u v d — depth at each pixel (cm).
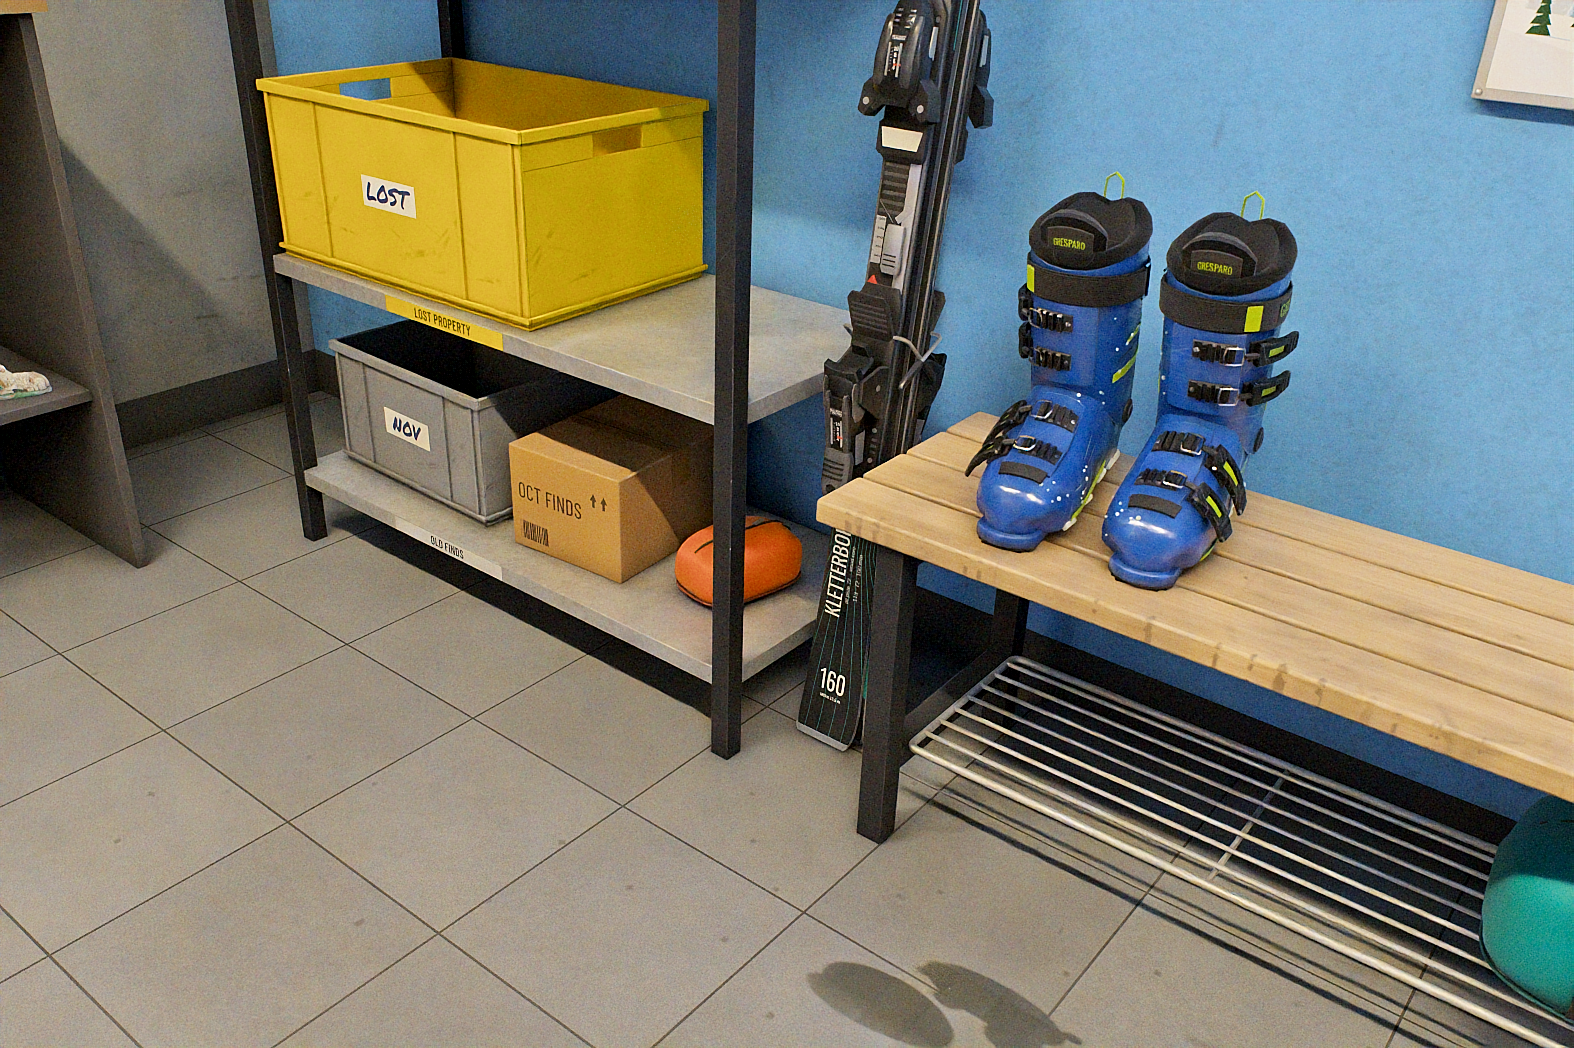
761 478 221.2
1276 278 130.3
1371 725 120.0
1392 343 150.6
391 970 146.6
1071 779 158.7
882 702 158.7
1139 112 159.9
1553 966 123.6
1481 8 134.1
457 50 227.3
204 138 260.6
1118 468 163.2
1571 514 144.9
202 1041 137.2
